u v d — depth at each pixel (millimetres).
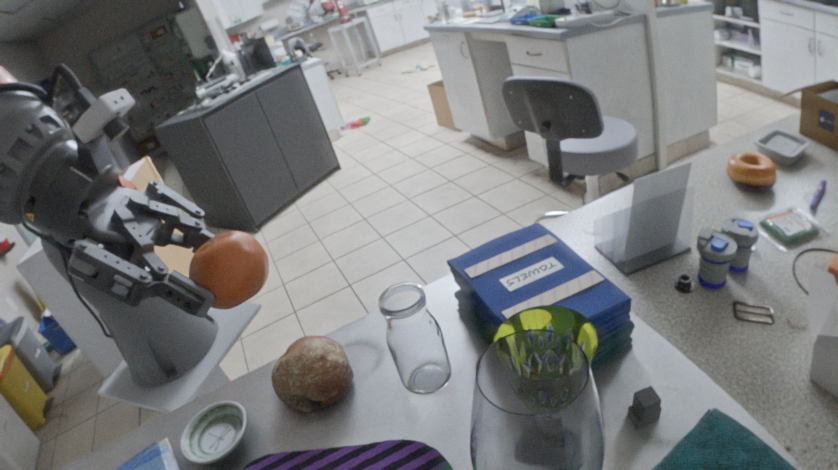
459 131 3471
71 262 296
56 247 788
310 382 558
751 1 2345
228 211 3308
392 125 4060
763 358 441
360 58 7307
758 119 2363
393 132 3906
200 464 555
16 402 2347
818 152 652
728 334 485
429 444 494
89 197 311
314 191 3470
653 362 460
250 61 3760
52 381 2853
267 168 3163
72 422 2420
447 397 530
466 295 583
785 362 423
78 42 5784
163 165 6266
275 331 2346
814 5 1596
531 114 1526
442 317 627
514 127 2865
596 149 1566
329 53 7131
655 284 587
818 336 341
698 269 575
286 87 3053
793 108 2343
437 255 2348
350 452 516
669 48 1863
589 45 1765
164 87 6450
